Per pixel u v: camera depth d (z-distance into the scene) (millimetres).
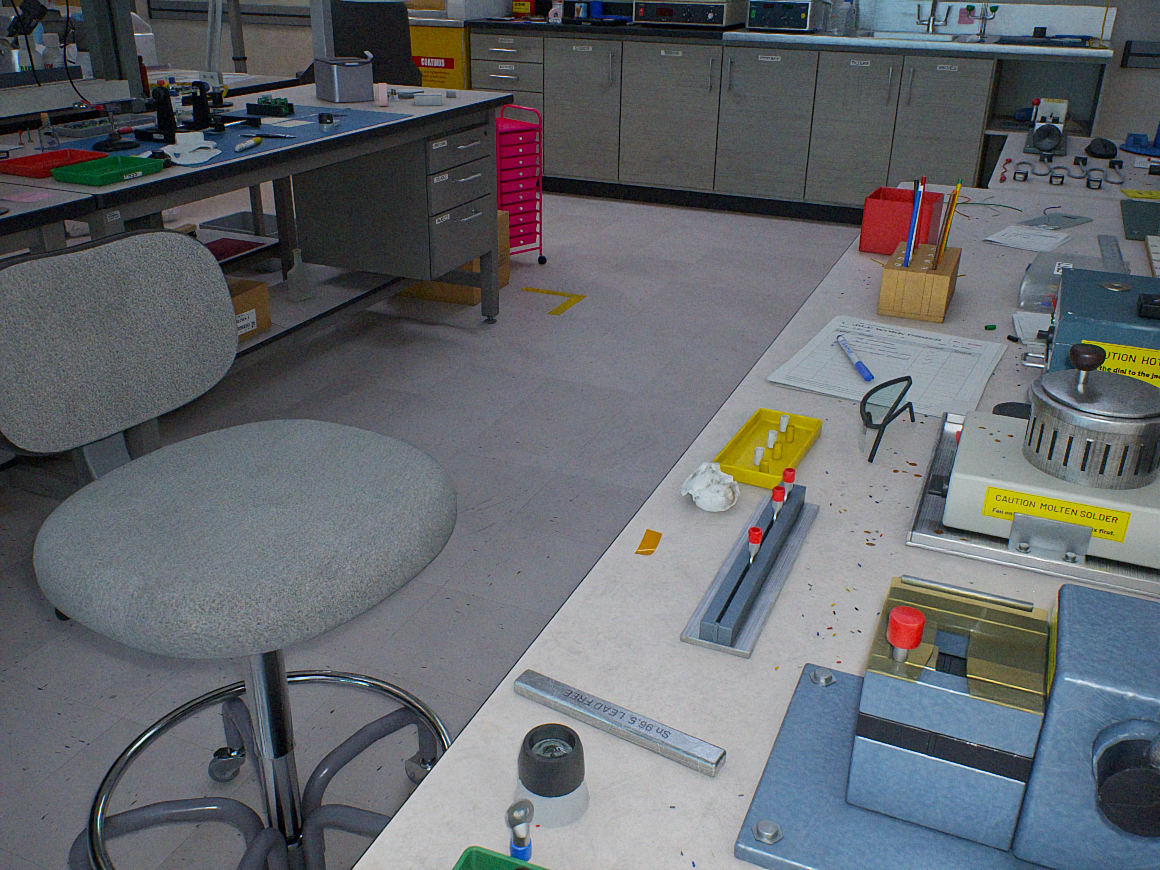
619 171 5699
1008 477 880
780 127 5267
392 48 5191
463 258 3567
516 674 726
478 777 636
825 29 5499
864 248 1758
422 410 3157
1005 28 5248
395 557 1176
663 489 978
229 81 3792
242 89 3654
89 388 1269
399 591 2272
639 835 596
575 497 2672
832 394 1187
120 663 2032
